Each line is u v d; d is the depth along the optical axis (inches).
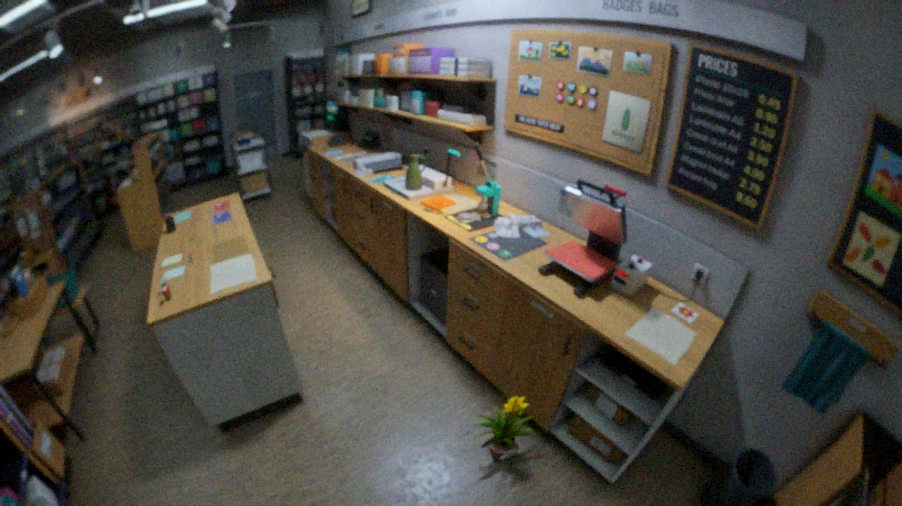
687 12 43.08
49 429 47.04
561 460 71.21
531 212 93.39
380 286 124.55
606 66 61.60
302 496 59.36
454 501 62.62
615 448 63.36
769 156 42.43
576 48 65.18
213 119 216.96
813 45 27.94
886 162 23.74
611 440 60.42
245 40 209.86
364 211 117.76
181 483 53.74
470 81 88.06
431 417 80.63
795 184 40.39
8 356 33.89
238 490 56.89
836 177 33.33
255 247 72.77
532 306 66.52
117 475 48.16
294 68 247.68
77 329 83.78
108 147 161.16
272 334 67.88
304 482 62.24
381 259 117.60
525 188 92.34
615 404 62.71
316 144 162.21
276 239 150.85
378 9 119.46
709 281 59.31
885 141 22.79
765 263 49.02
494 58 85.24
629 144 64.59
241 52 213.32
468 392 87.78
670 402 47.50
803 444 44.74
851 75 24.33
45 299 54.58
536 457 72.06
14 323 41.76
